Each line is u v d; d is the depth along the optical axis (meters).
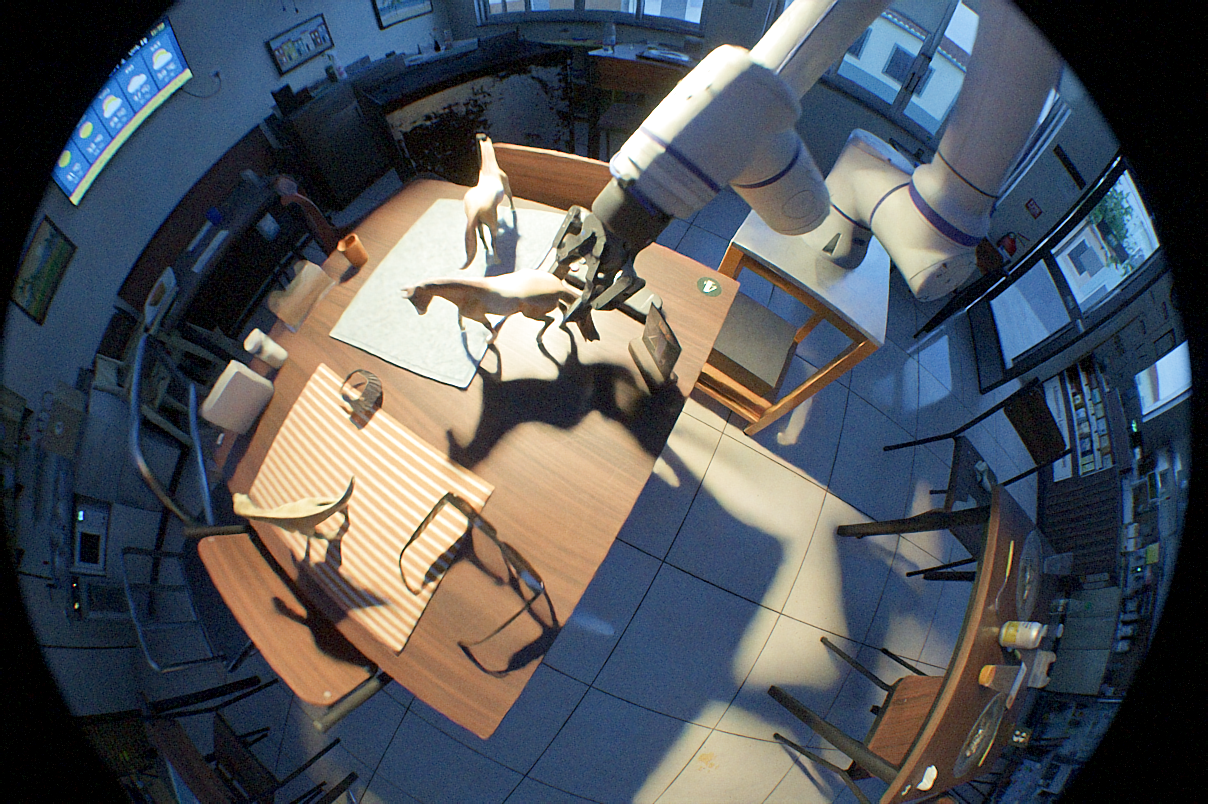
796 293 0.589
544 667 0.964
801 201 0.265
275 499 0.390
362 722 0.826
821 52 0.158
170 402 0.854
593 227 0.328
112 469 0.502
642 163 0.233
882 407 1.268
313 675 0.288
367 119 1.298
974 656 0.292
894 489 1.150
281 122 0.854
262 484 0.395
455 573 0.377
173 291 0.545
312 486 0.400
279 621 0.325
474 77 0.862
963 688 0.270
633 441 0.431
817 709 0.871
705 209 1.609
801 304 1.422
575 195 0.595
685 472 1.175
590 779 0.811
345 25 0.704
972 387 1.338
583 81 1.575
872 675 0.634
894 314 1.455
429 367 0.455
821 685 0.907
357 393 0.445
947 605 0.955
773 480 1.167
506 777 0.801
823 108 1.173
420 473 0.412
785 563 1.073
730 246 0.597
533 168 0.570
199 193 0.721
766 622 1.008
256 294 1.371
